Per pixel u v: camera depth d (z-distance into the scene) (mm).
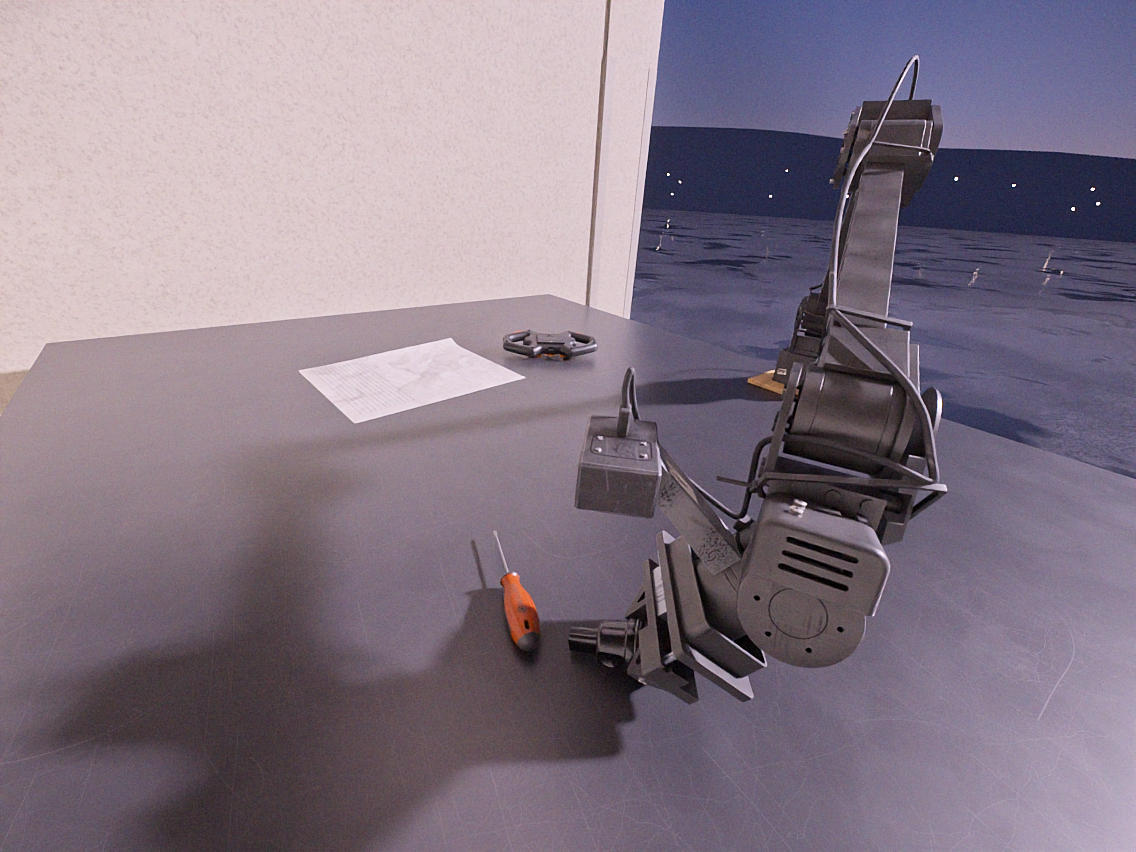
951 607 439
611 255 1906
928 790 299
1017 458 721
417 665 358
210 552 453
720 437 732
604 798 285
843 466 270
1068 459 727
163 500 520
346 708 326
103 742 299
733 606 293
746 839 271
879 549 203
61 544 452
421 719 322
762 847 268
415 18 1188
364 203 1276
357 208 1270
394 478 583
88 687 330
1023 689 367
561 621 402
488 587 432
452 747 307
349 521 505
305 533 484
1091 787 305
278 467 591
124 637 366
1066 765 317
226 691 332
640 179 1846
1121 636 419
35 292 959
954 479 653
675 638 285
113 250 1007
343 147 1197
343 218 1258
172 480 555
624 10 1531
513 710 331
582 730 321
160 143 990
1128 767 318
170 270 1078
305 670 349
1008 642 406
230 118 1043
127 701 322
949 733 332
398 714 324
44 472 556
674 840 268
